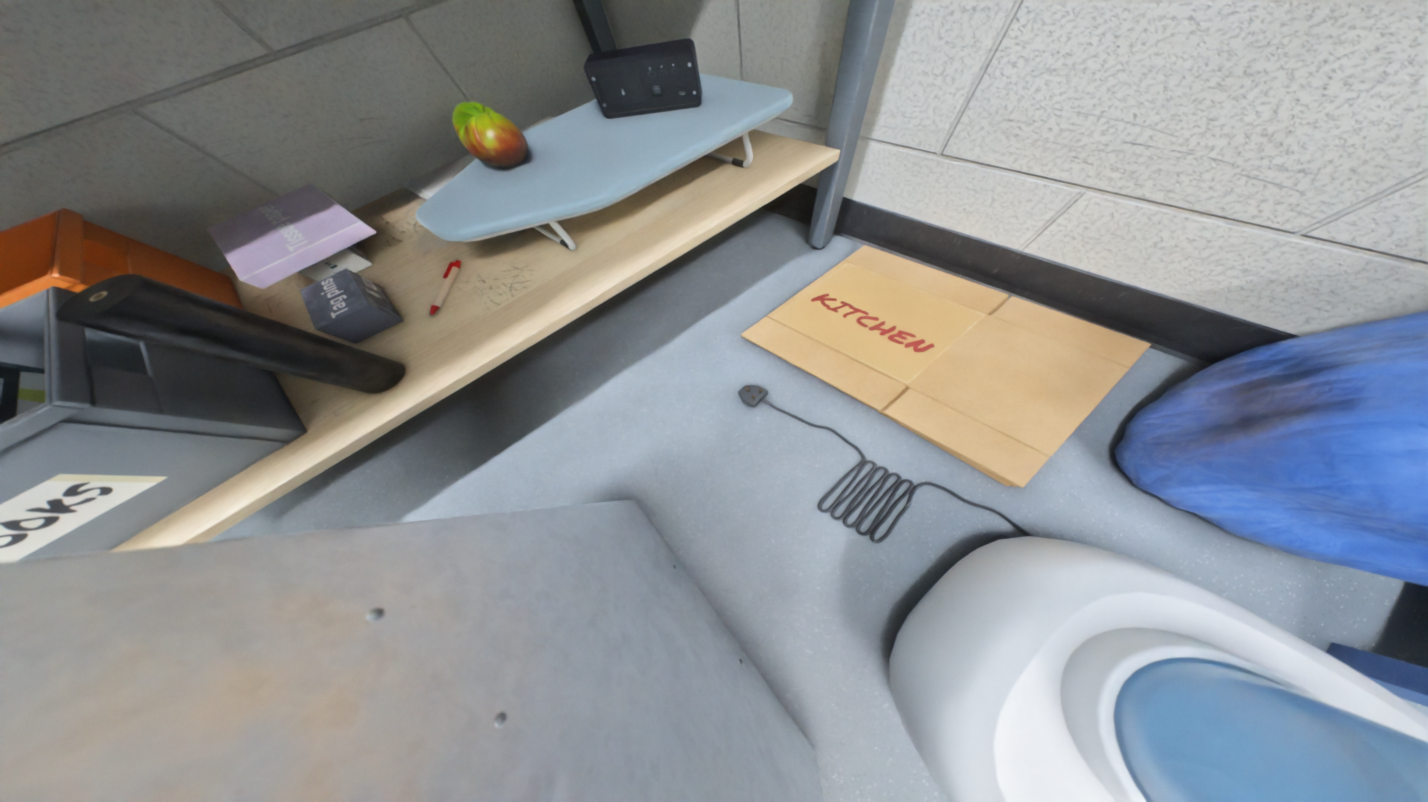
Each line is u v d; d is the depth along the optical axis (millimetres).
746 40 560
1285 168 338
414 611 162
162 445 306
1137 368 535
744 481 526
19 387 302
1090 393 503
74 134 446
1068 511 452
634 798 176
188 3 430
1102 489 460
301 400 409
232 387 370
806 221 806
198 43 453
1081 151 420
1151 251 457
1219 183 372
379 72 564
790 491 510
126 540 342
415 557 182
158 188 515
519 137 399
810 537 476
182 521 346
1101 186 435
